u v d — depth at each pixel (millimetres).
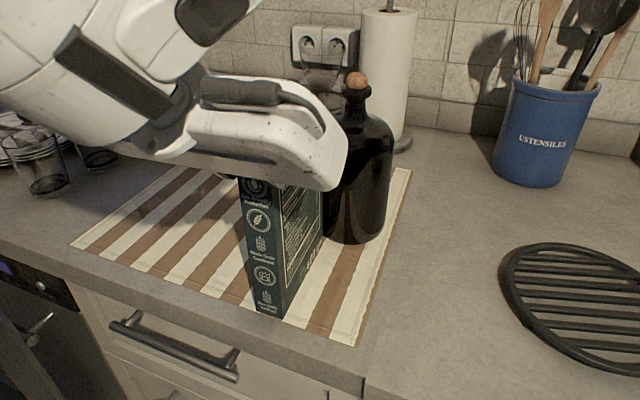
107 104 154
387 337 398
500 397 346
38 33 124
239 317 421
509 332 402
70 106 148
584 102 545
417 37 757
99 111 155
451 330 404
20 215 579
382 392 356
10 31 120
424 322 413
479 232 536
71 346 732
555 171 608
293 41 821
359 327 408
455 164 694
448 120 801
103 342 649
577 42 657
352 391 384
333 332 403
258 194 329
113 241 527
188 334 524
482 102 768
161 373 619
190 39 160
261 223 347
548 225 547
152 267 485
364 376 364
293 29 807
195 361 444
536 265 457
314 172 207
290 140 184
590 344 369
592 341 372
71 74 137
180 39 157
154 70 156
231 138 193
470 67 743
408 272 474
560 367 369
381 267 481
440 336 399
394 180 650
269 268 377
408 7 735
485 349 386
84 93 145
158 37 150
